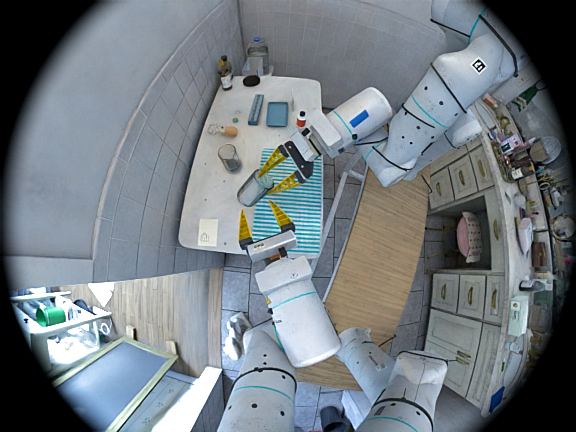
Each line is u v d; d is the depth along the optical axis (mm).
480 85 146
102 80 203
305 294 300
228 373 1114
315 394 1101
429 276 1363
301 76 1307
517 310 457
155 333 1135
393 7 582
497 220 690
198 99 646
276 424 135
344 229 1415
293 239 331
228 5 578
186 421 514
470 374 587
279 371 234
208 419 682
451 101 196
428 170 766
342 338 569
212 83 734
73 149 188
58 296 896
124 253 356
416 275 1361
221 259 1238
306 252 630
